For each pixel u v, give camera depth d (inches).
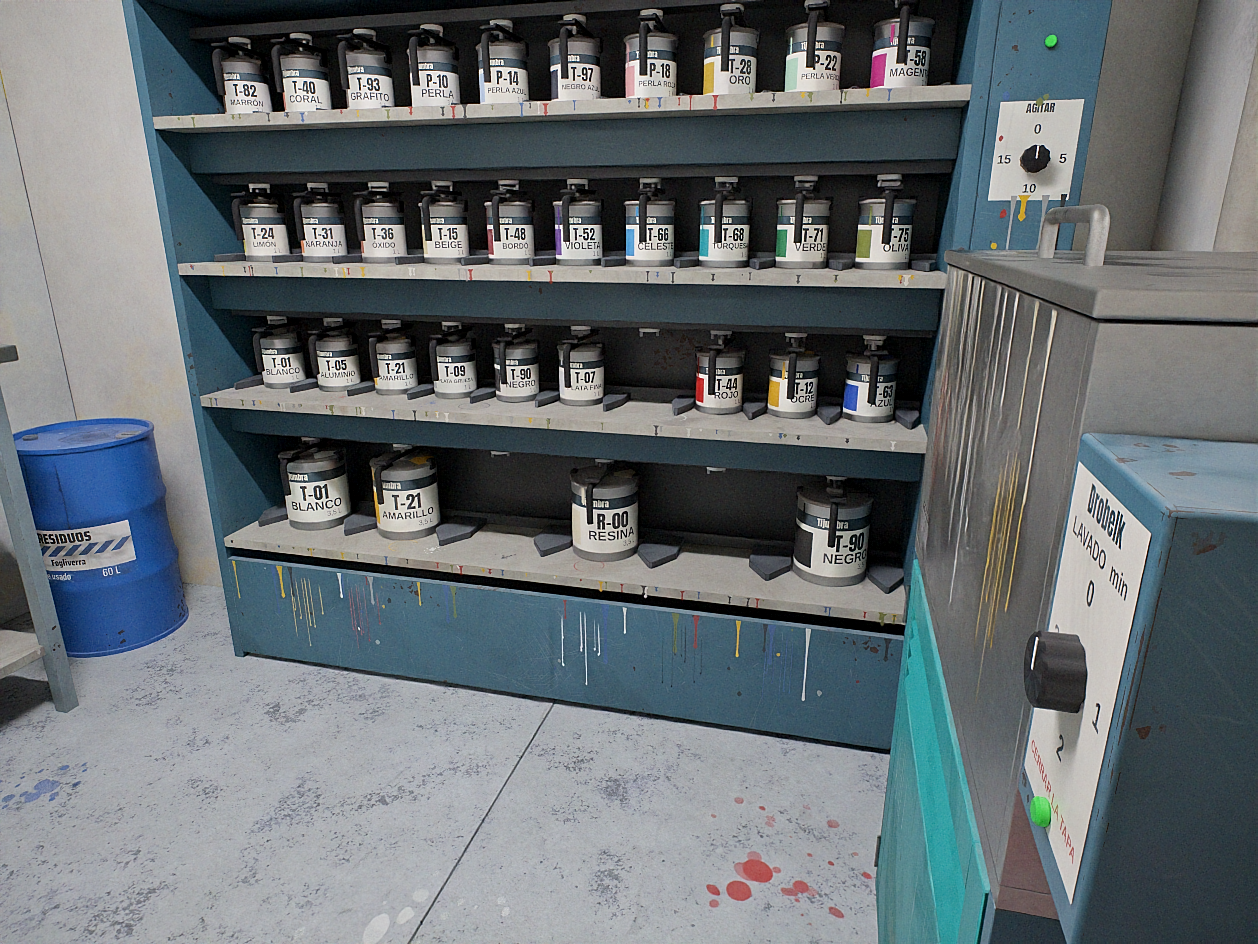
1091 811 14.82
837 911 54.18
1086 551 16.15
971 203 55.44
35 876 57.13
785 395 67.74
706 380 69.23
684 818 62.68
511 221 69.44
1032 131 53.25
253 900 55.10
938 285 57.53
